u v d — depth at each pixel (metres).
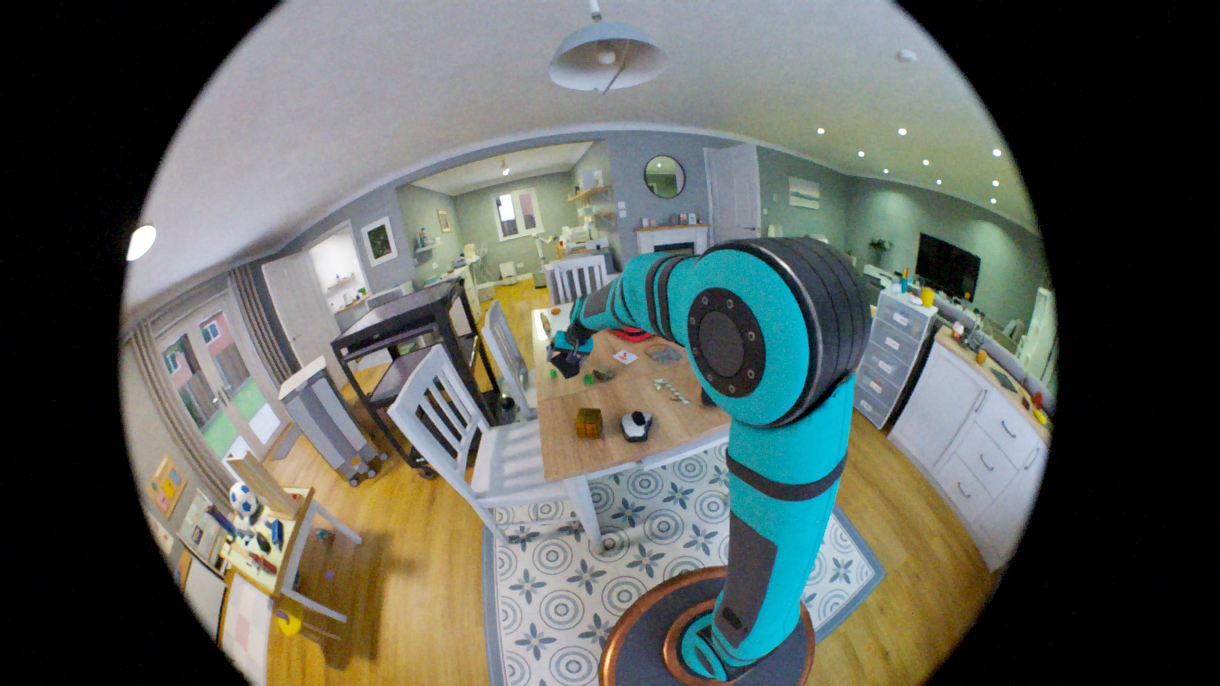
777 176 2.988
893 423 1.048
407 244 2.599
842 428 0.116
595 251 3.485
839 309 0.097
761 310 0.111
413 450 1.433
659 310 0.250
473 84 1.037
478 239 5.267
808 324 0.096
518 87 1.246
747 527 0.173
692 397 0.746
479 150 2.286
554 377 0.945
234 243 0.851
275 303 1.611
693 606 0.434
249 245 1.170
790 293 0.098
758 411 0.132
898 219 2.248
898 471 0.774
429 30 0.397
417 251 2.805
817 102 0.999
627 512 1.168
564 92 1.465
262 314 1.648
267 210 0.965
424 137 1.592
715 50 0.769
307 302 2.190
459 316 3.251
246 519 0.445
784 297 0.100
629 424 0.669
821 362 0.095
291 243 1.968
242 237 0.917
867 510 0.723
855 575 0.499
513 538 1.100
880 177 2.224
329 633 0.367
